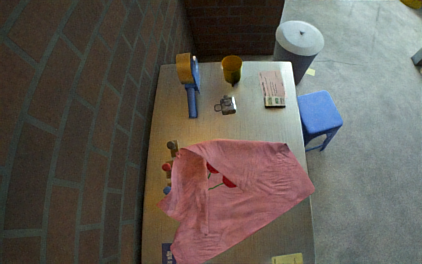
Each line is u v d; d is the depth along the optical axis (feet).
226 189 2.159
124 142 1.878
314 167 4.928
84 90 1.291
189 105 2.342
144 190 2.278
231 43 5.548
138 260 1.947
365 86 5.815
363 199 4.673
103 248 1.398
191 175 2.195
